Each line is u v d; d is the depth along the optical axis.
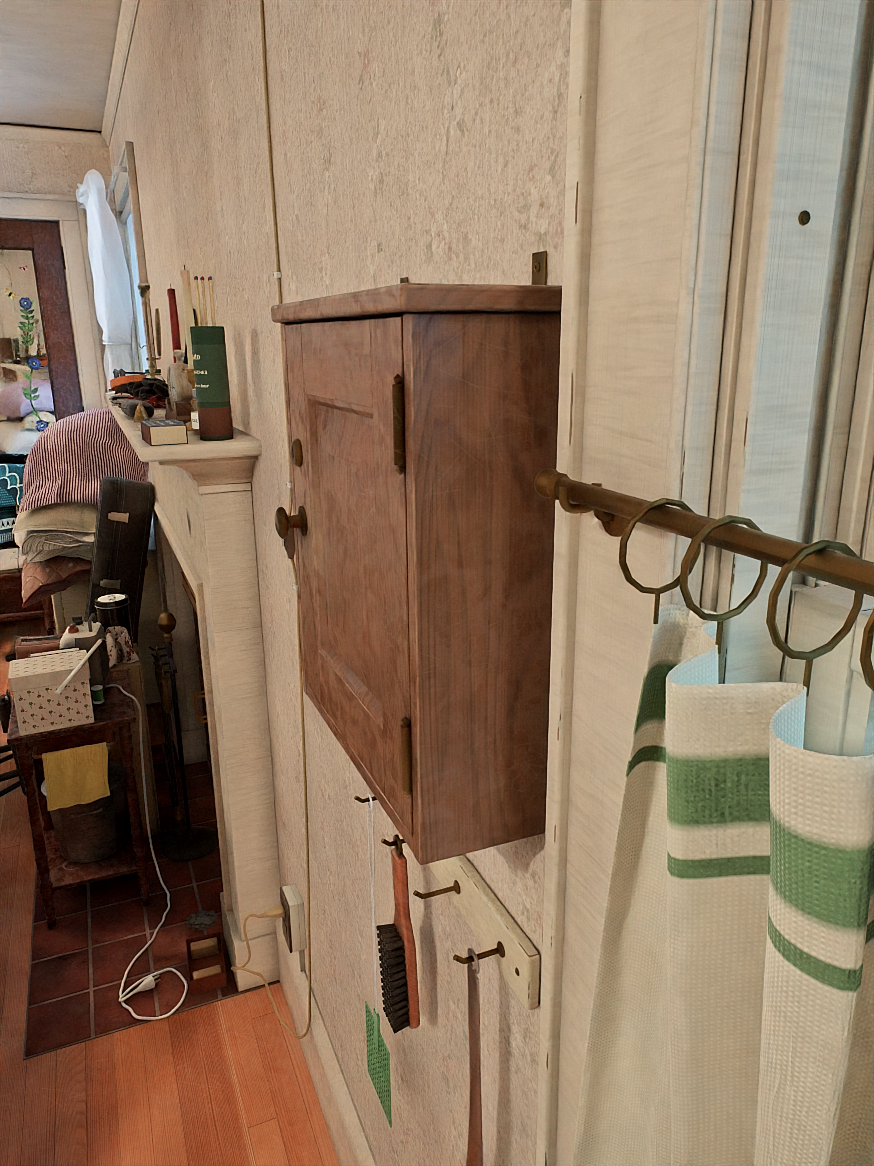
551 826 0.590
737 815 0.360
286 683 1.591
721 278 0.408
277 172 1.194
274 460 1.450
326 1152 1.582
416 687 0.570
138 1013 1.904
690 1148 0.412
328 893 1.463
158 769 2.978
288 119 1.108
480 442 0.540
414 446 0.523
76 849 2.226
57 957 2.079
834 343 0.434
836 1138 0.363
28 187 4.083
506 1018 0.786
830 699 0.446
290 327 0.772
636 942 0.503
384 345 0.547
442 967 0.940
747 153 0.392
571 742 0.570
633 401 0.461
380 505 0.594
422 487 0.533
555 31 0.523
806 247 0.403
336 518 0.709
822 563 0.316
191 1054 1.800
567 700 0.560
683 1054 0.396
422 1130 1.093
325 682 0.813
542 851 0.675
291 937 1.706
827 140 0.391
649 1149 0.501
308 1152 1.582
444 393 0.522
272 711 1.772
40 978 2.012
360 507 0.646
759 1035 0.396
